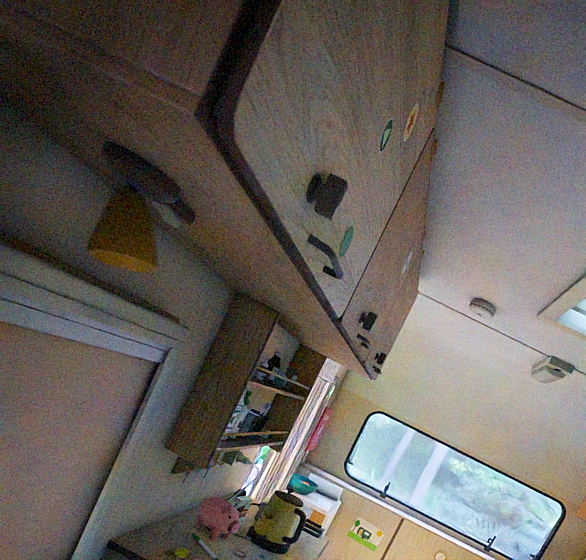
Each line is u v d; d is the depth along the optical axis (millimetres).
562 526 3170
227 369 1149
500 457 3152
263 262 638
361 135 515
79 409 722
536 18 626
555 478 3129
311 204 477
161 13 290
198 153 353
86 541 897
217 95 300
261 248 560
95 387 733
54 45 296
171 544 1258
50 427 682
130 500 1140
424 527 3128
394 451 11446
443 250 1537
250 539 1541
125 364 776
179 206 514
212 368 1151
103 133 422
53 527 805
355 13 379
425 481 7611
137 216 457
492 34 682
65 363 649
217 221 536
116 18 292
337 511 3166
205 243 715
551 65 684
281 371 1790
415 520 3196
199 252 835
